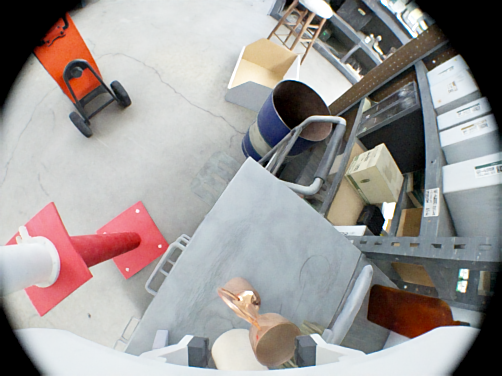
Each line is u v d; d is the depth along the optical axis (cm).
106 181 93.7
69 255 29.0
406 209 54.6
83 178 88.4
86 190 88.7
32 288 24.0
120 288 89.9
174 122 111.7
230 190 24.5
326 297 28.1
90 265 43.6
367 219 52.9
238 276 23.6
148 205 101.6
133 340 17.8
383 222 54.1
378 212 52.9
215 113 122.1
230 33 136.6
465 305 20.8
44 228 27.2
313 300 27.1
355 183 55.8
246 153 121.3
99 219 90.3
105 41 95.9
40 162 76.9
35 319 63.3
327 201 55.7
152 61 109.4
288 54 122.5
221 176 118.2
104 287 86.4
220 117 123.1
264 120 85.5
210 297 22.0
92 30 91.0
